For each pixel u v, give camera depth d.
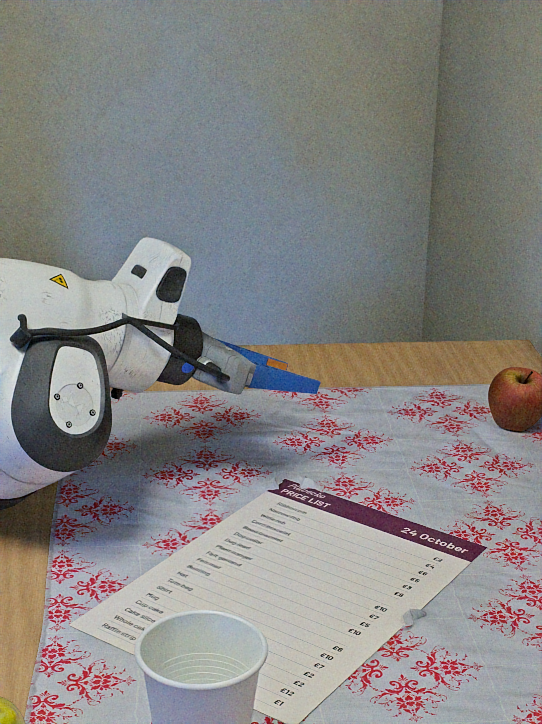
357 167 2.225
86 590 1.087
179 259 1.121
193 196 2.220
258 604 1.069
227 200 2.228
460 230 2.042
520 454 1.320
